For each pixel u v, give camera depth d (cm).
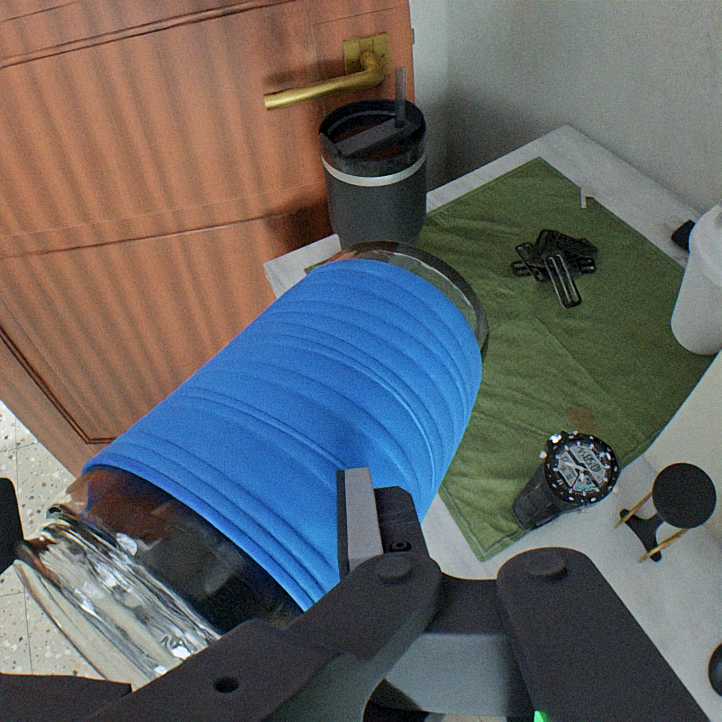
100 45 58.0
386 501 7.9
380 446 10.7
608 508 26.4
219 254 73.4
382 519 7.3
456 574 26.8
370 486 8.0
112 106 61.6
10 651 76.6
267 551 8.1
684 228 42.6
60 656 75.5
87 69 59.4
